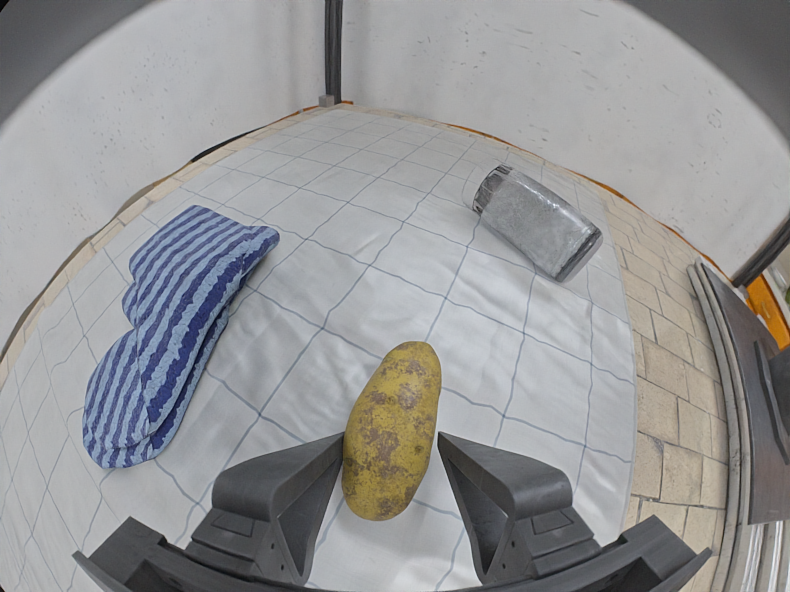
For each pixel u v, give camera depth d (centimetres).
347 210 25.4
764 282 58.9
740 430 11.5
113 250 19.1
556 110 36.9
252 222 23.1
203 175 28.7
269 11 25.8
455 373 16.0
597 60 26.0
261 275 19.3
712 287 21.4
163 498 8.6
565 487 5.3
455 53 36.6
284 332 16.7
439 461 13.0
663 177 33.6
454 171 33.6
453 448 10.0
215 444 11.7
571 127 37.4
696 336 21.1
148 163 25.5
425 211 26.4
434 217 26.0
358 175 30.1
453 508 11.4
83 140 13.6
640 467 12.5
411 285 20.3
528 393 15.7
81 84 9.1
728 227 29.6
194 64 23.1
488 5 27.5
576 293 21.6
